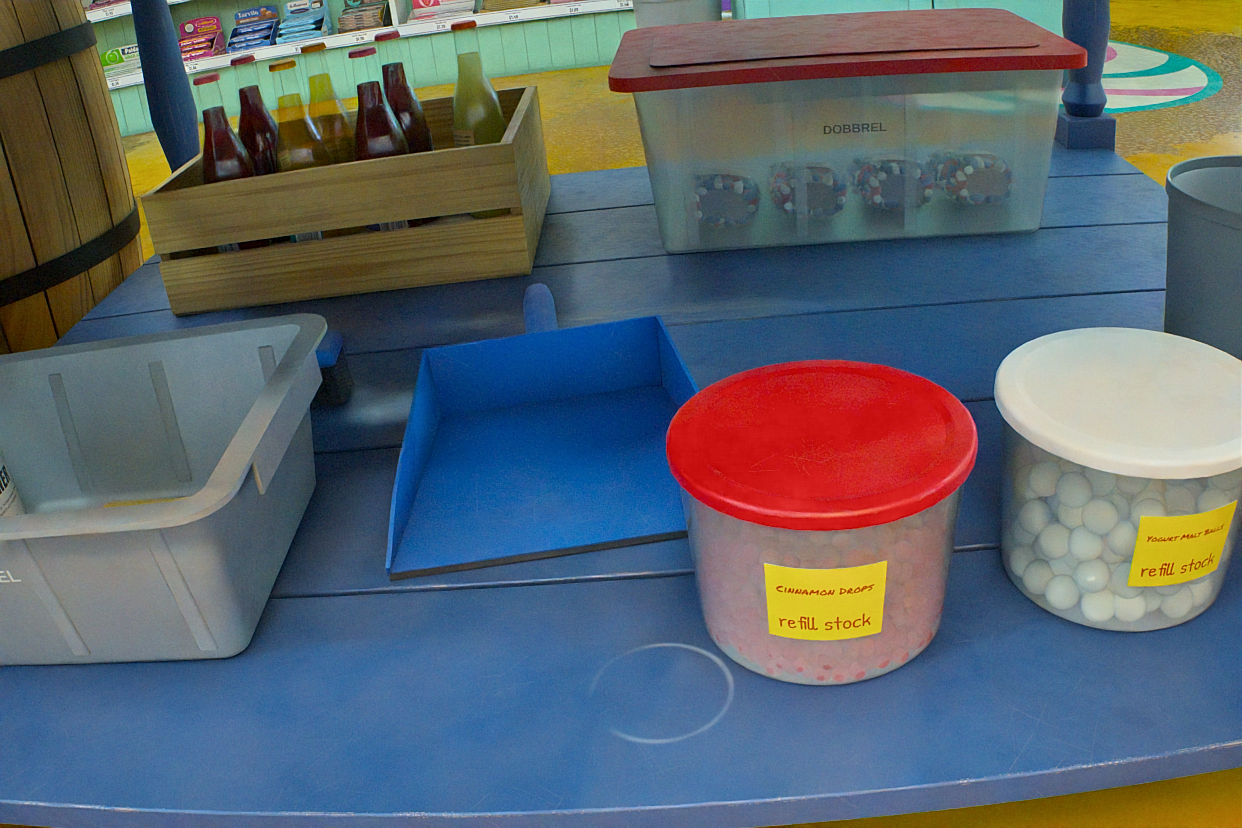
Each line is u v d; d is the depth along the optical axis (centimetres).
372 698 55.3
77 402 73.7
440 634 59.6
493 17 318.7
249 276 108.5
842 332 88.5
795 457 50.6
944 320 88.5
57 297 133.7
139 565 54.2
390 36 115.0
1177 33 316.4
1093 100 128.1
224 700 56.1
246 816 48.6
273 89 332.9
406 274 108.3
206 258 107.5
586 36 322.7
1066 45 96.2
